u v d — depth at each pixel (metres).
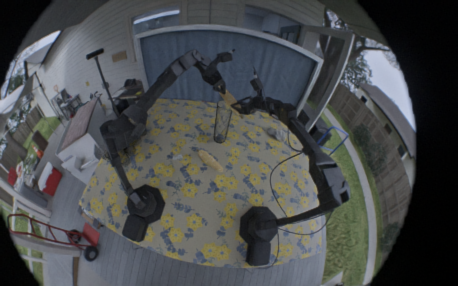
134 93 1.472
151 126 0.856
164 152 0.712
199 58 0.305
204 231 0.455
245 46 0.624
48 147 1.660
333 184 0.133
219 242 0.423
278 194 0.557
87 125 0.805
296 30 0.820
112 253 0.788
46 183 0.804
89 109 0.994
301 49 0.459
